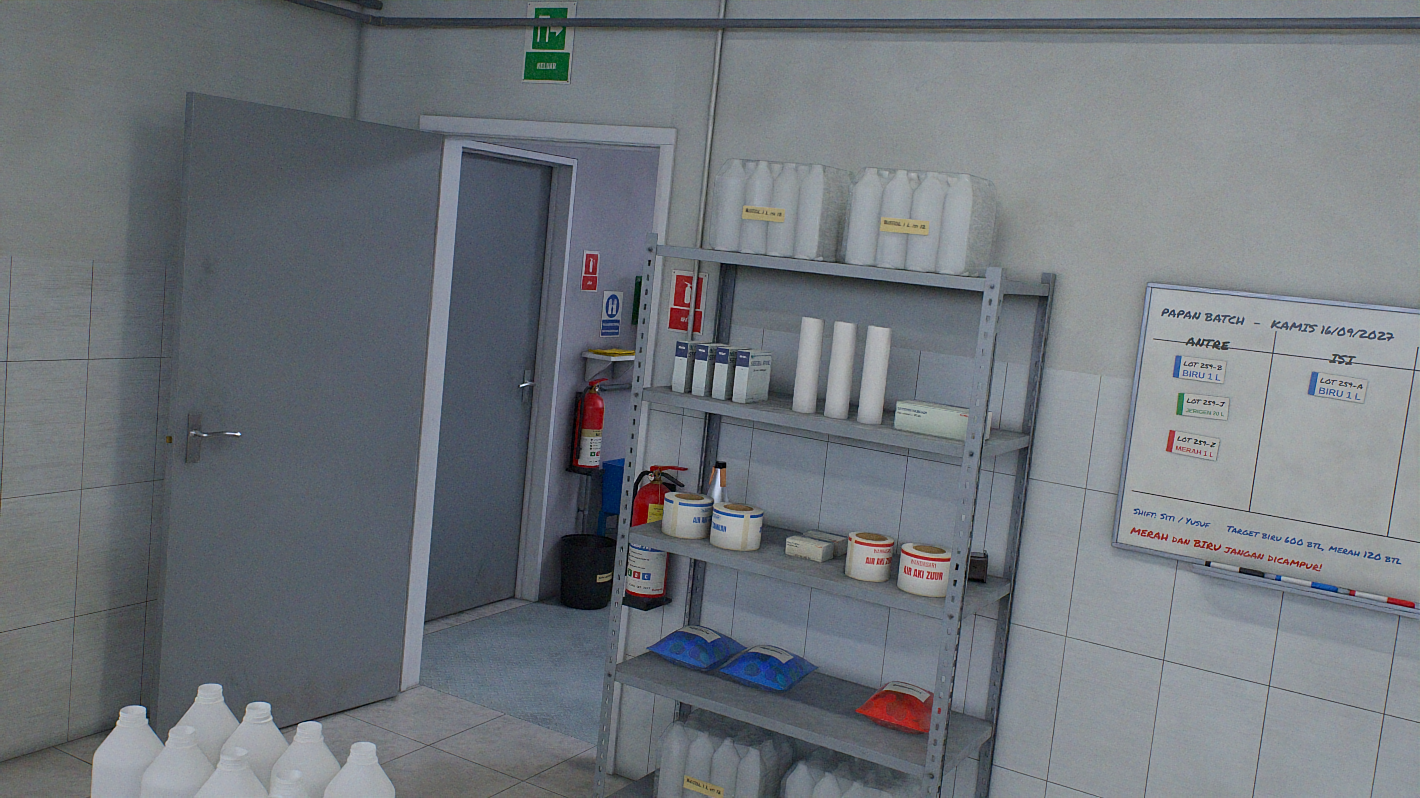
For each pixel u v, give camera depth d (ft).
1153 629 10.993
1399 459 9.954
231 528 13.315
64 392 12.784
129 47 12.856
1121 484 11.000
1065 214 11.225
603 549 19.653
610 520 21.390
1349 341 10.094
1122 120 10.952
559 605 19.869
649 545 11.790
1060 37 11.187
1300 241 10.297
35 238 12.312
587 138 13.716
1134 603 11.064
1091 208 11.111
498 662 17.036
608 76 13.590
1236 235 10.534
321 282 13.747
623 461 21.096
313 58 14.808
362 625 14.876
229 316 12.941
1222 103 10.548
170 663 12.988
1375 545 10.062
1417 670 10.009
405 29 15.001
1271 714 10.551
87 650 13.415
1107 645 11.195
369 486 14.660
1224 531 10.614
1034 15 11.293
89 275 12.833
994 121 11.510
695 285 13.098
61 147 12.404
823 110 12.351
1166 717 10.970
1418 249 9.888
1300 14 10.234
